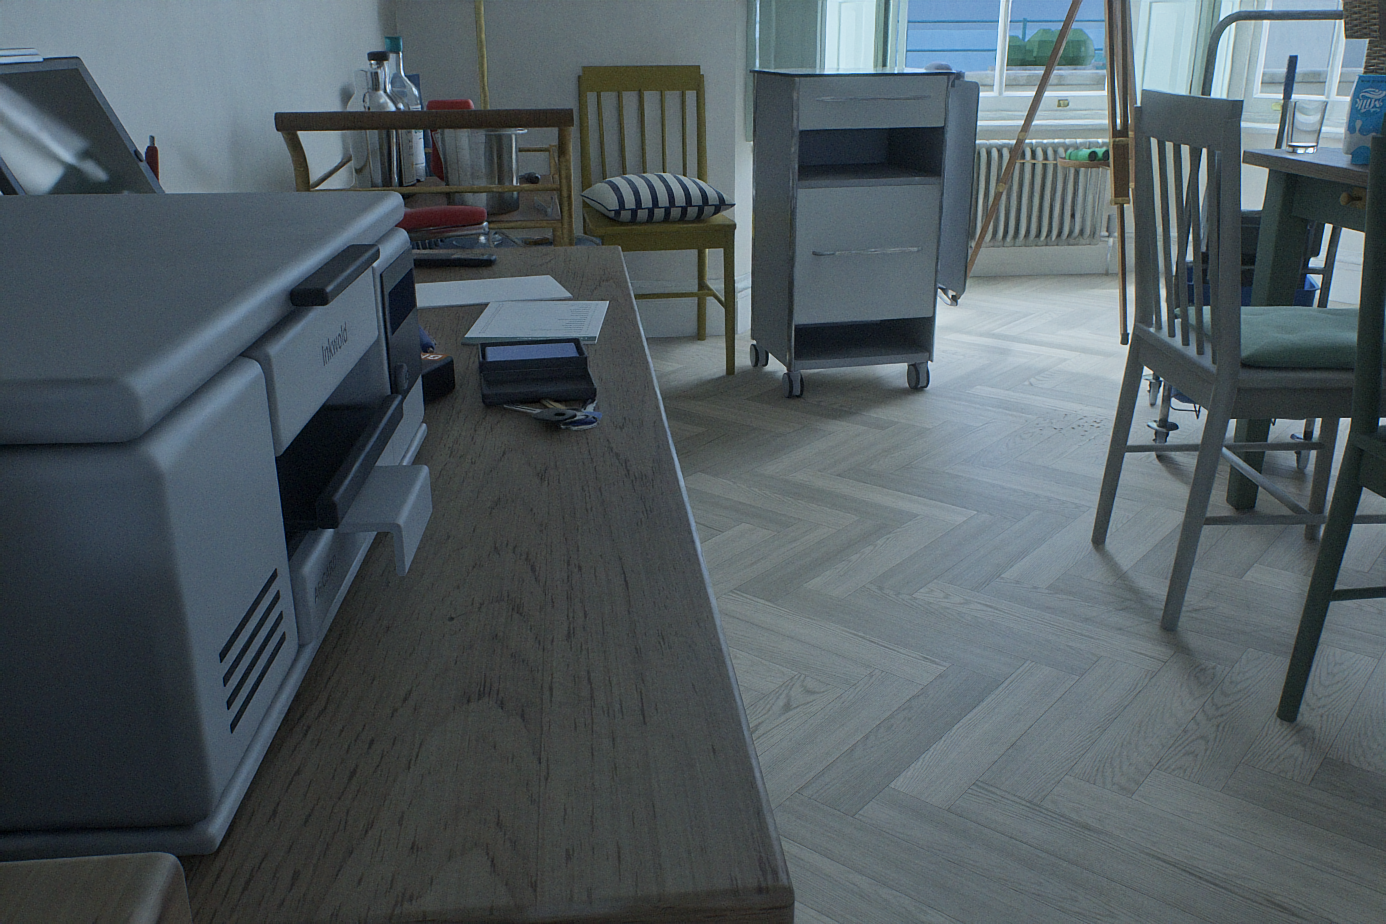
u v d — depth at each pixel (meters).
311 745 0.411
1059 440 3.045
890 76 3.136
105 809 0.342
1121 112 3.943
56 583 0.318
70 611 0.321
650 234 3.470
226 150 1.801
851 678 1.932
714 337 4.084
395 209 0.642
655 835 0.364
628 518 0.602
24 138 0.813
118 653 0.326
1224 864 1.498
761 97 3.397
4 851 0.345
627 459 0.684
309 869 0.350
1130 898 1.441
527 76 3.792
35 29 1.164
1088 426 3.151
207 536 0.348
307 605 0.444
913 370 3.455
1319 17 2.480
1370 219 1.565
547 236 3.206
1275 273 2.413
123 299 0.395
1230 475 2.605
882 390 3.475
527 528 0.590
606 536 0.580
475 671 0.458
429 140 3.156
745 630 2.089
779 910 0.342
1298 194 2.345
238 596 0.373
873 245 3.276
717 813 0.375
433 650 0.474
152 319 0.367
